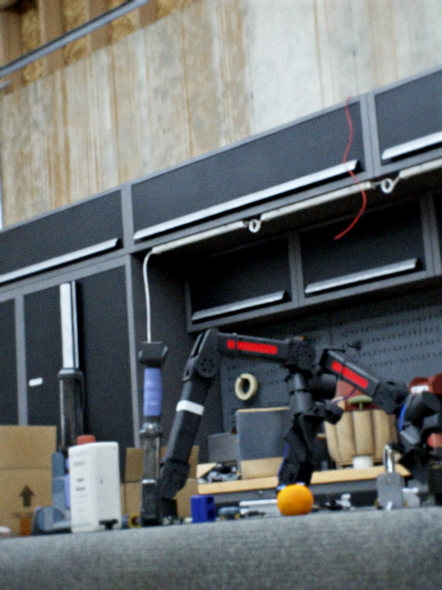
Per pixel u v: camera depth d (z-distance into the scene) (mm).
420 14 4926
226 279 5188
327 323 5014
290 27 5432
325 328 5019
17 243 5748
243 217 4698
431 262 4441
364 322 4877
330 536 1750
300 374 2802
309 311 5014
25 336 5634
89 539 2118
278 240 4993
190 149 5827
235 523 1907
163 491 2620
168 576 1948
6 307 5763
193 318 5269
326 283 4761
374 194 4499
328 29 5270
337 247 4765
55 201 6553
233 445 5072
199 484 5211
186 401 2693
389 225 4594
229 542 1884
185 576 1926
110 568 2042
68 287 5426
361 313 4893
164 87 6003
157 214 5059
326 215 4762
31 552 2211
